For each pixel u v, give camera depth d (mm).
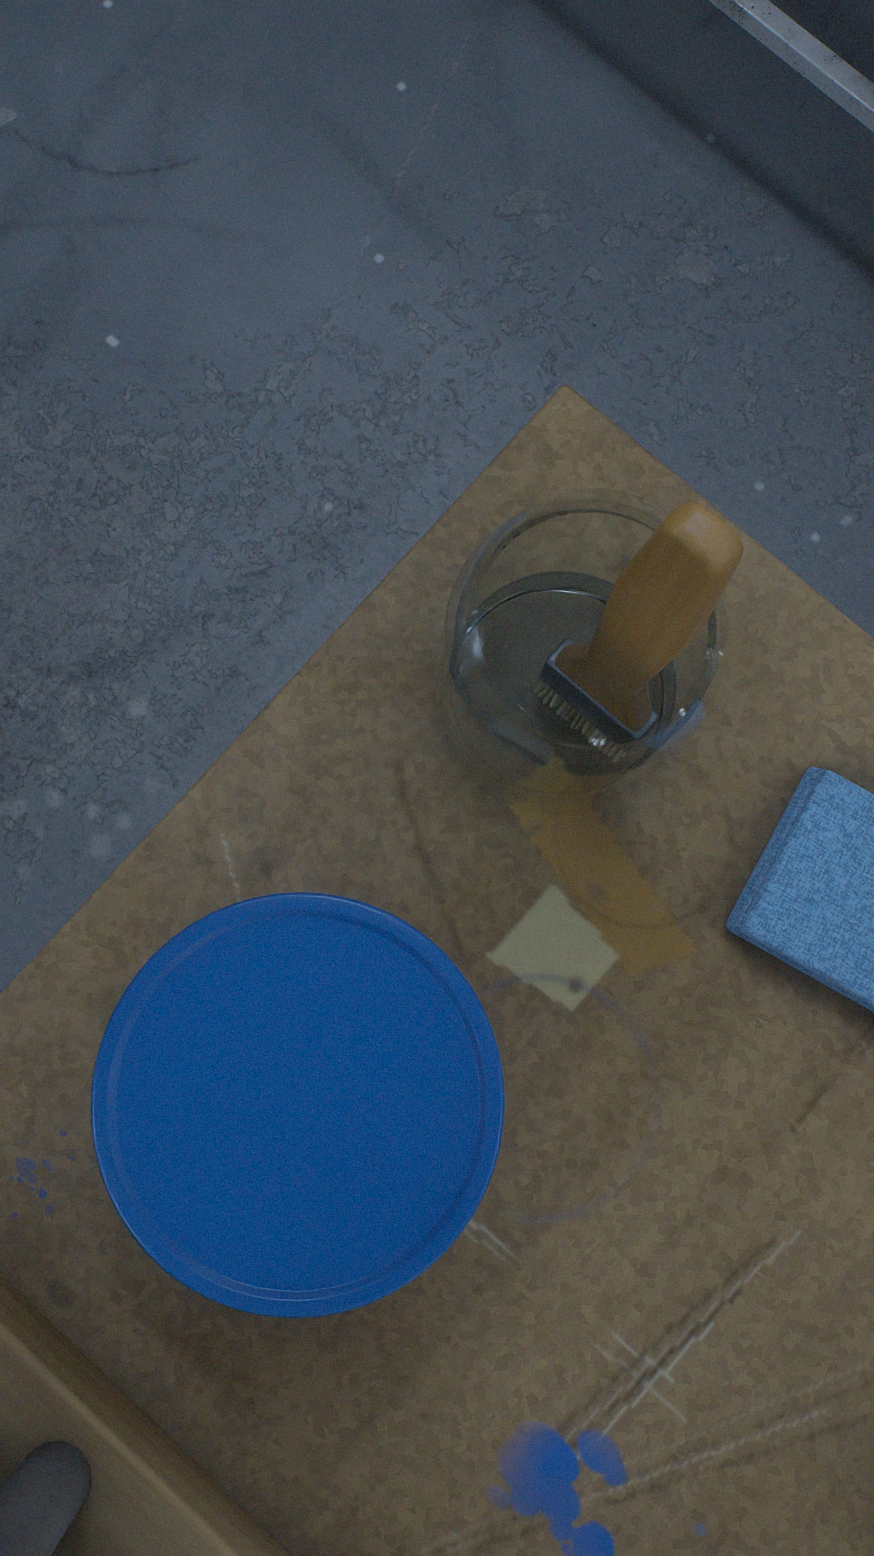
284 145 1412
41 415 1364
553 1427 419
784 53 1224
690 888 446
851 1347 424
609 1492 417
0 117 1414
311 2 1438
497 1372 422
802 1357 423
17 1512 338
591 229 1400
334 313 1383
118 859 1295
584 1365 422
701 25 1437
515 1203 430
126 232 1395
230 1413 419
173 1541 384
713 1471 418
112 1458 387
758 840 448
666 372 1376
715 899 445
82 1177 430
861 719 455
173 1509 385
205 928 367
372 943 369
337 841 447
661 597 283
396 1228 357
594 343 1380
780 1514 416
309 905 369
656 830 448
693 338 1382
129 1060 364
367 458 1360
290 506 1351
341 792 450
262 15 1435
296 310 1383
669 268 1394
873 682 457
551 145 1414
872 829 431
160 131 1413
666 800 450
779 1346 424
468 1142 361
